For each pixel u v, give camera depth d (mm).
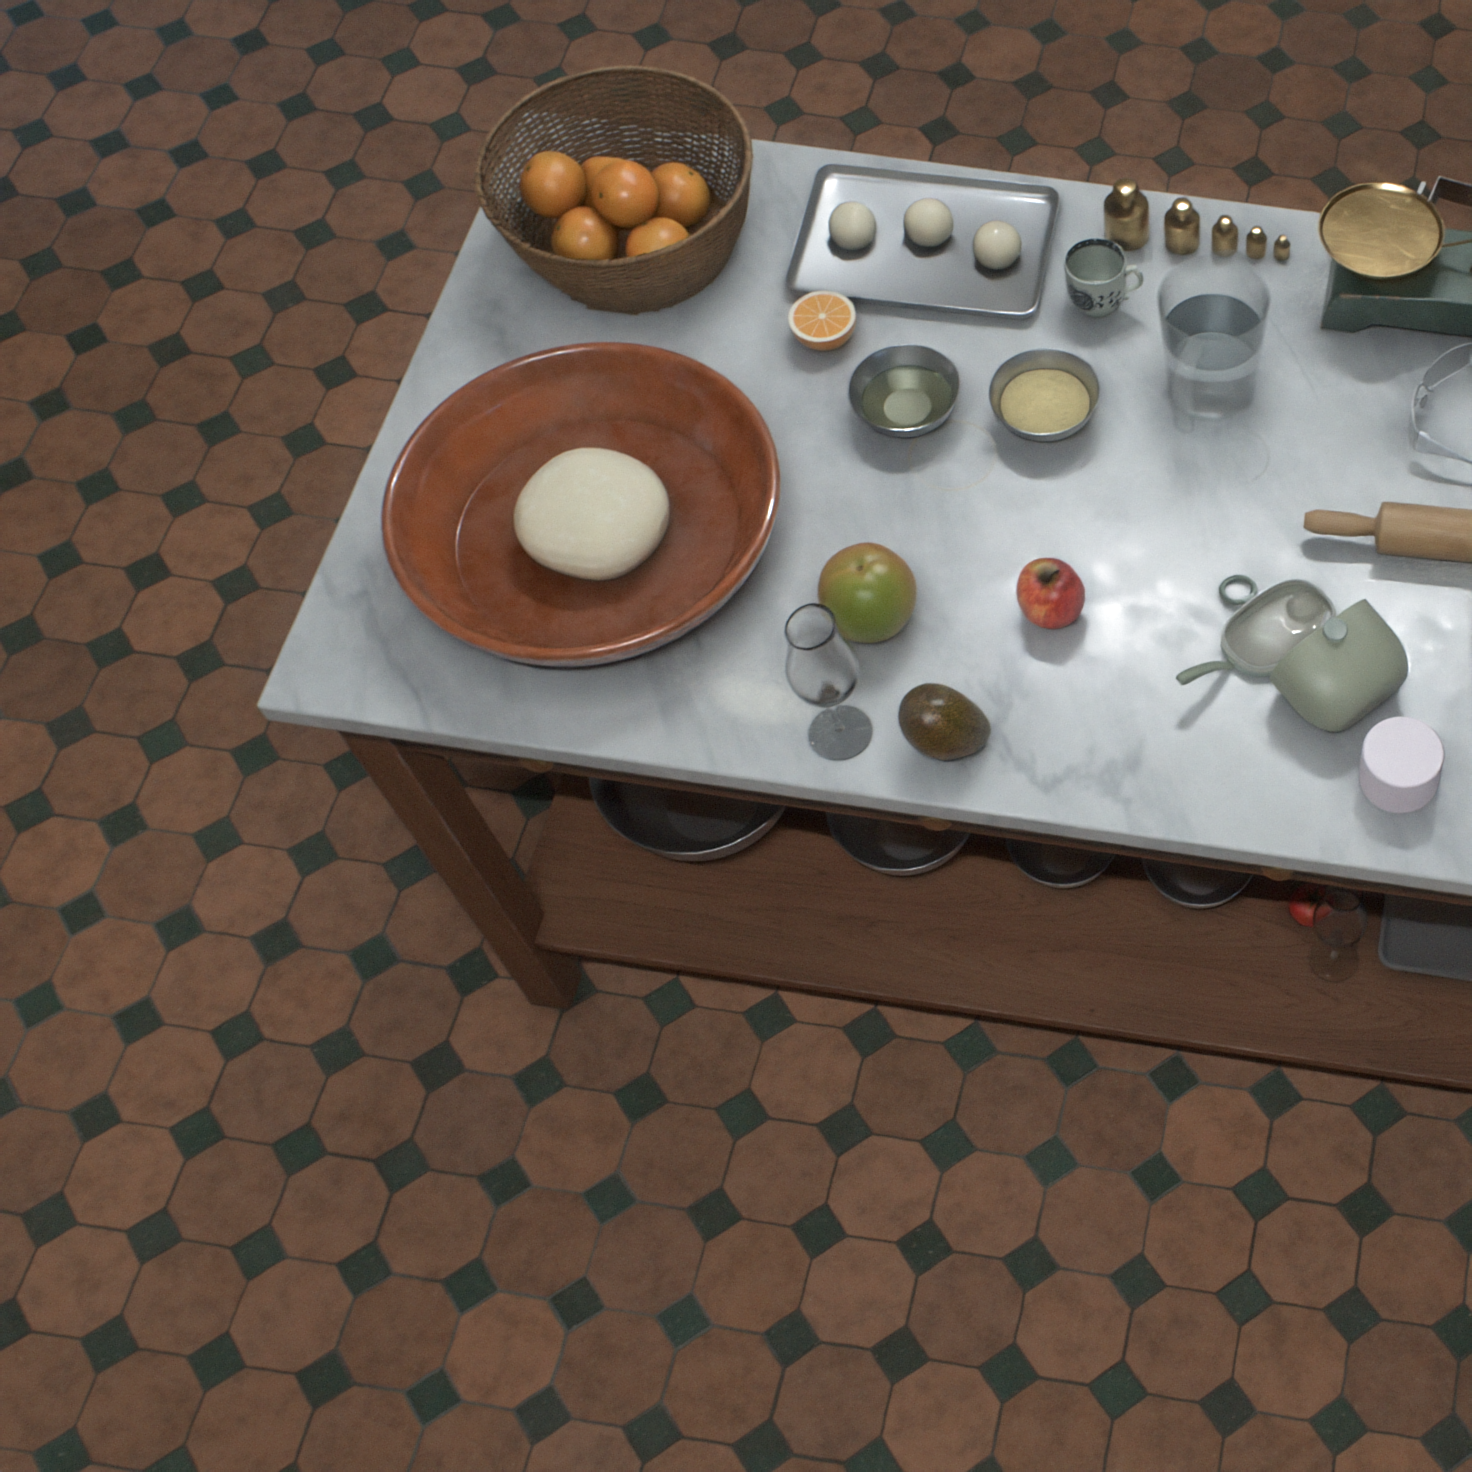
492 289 2376
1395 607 2195
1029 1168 2772
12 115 3655
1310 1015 2674
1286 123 3724
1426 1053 2653
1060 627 2153
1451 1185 2775
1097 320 2377
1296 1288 2702
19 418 3334
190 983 2870
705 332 2353
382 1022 2849
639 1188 2745
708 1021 2862
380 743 2215
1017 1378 2637
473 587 2160
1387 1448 2607
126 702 3084
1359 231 2304
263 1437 2579
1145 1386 2637
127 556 3210
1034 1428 2608
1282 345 2365
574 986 2864
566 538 2119
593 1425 2596
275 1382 2612
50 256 3500
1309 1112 2820
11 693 3087
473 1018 2855
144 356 3402
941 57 3783
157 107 3674
